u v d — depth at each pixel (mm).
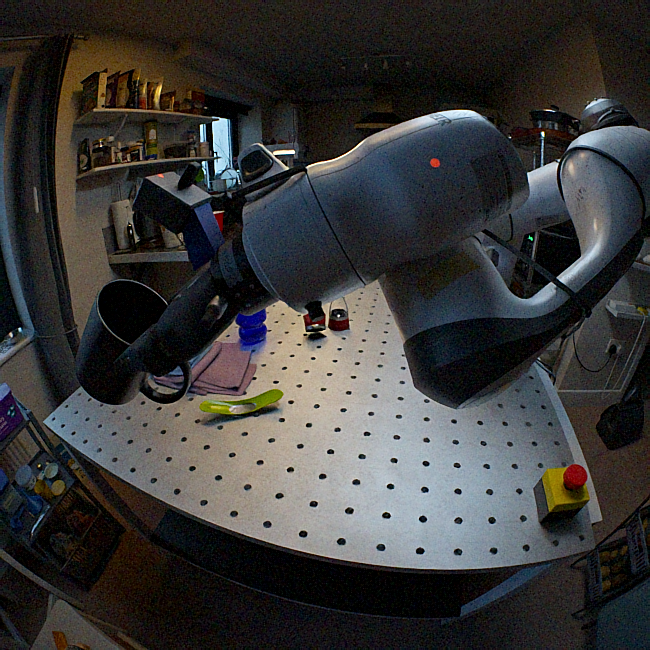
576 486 276
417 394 596
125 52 1010
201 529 797
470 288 191
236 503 383
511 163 140
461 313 187
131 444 463
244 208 179
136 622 509
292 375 666
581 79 858
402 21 1325
